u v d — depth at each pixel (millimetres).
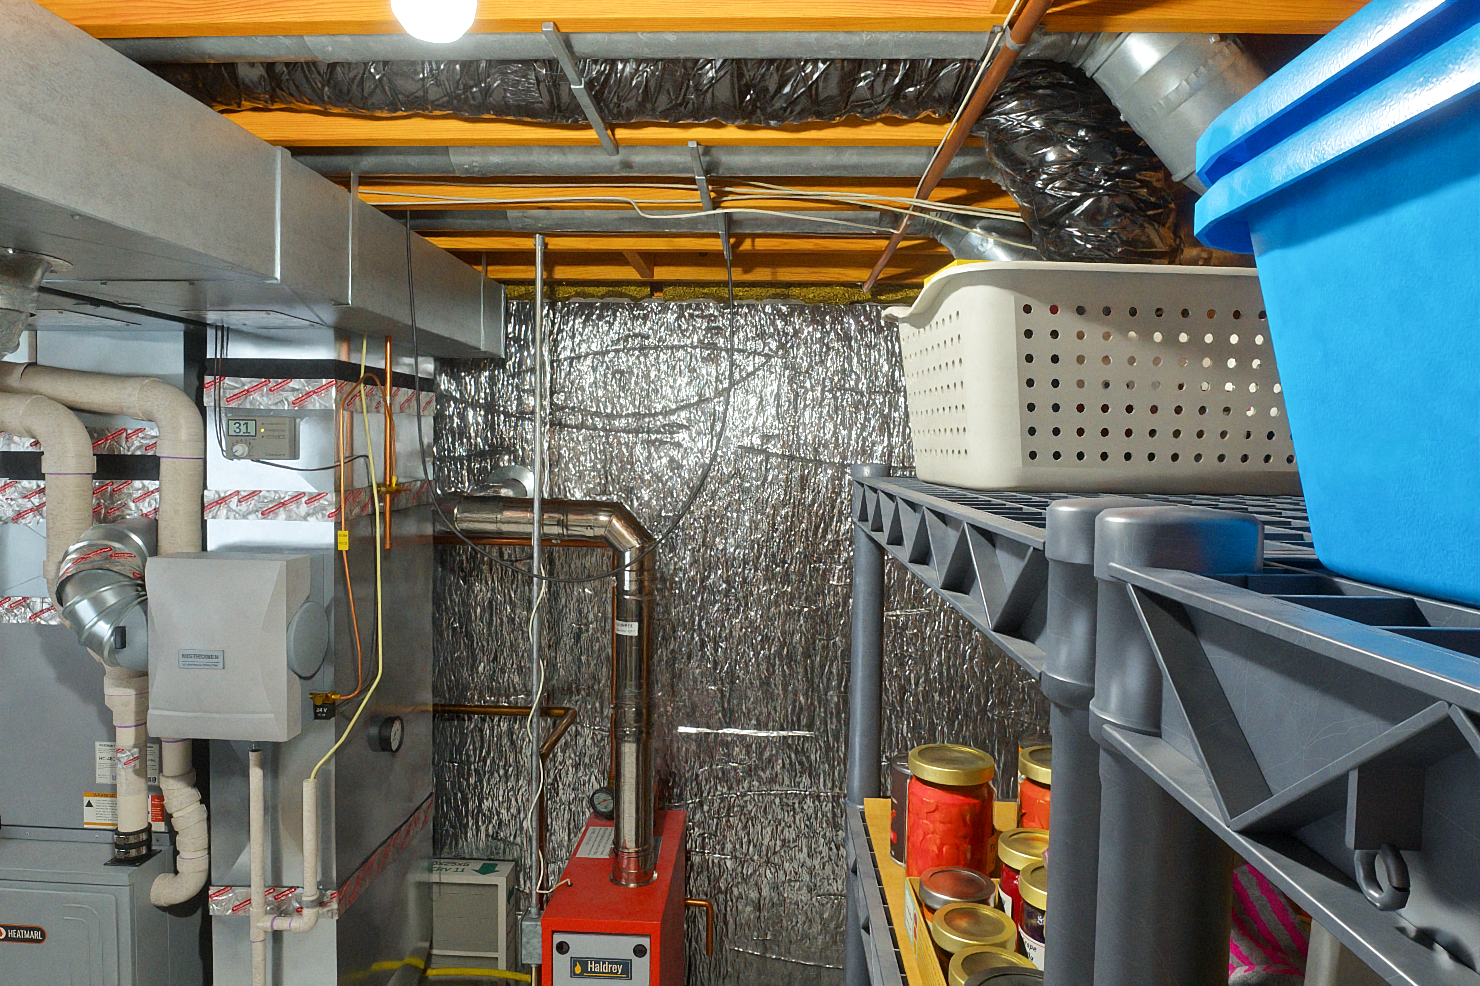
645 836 2307
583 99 1239
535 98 1298
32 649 2162
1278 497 797
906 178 1825
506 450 2939
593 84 1278
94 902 2023
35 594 2162
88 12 1057
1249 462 809
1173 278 782
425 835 2595
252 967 2015
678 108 1313
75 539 2052
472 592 2958
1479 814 156
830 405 2893
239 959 2063
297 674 1909
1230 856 293
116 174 1069
